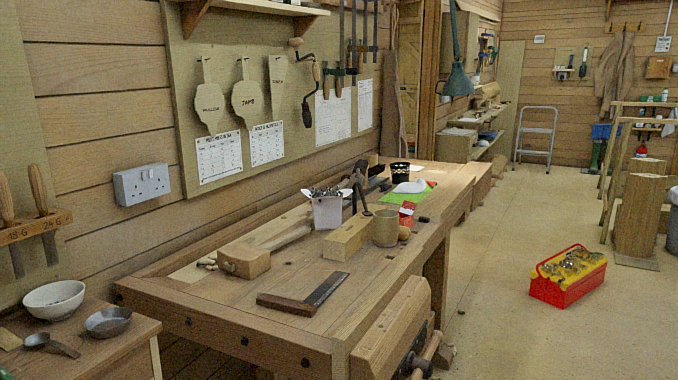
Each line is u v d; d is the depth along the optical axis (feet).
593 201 14.906
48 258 3.232
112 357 2.897
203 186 4.741
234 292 3.725
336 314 3.392
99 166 3.753
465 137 12.097
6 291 3.202
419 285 3.803
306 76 6.232
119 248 4.020
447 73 12.875
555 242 11.739
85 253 3.745
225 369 5.578
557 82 18.798
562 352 7.475
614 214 13.712
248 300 3.601
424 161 8.181
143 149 4.107
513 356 7.374
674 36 16.711
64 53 3.400
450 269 10.315
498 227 12.769
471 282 9.727
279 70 5.482
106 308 3.404
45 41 3.281
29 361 2.840
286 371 3.182
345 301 3.568
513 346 7.621
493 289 9.436
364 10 6.879
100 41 3.631
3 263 3.160
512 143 20.234
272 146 5.724
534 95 19.323
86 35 3.528
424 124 12.208
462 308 8.744
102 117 3.722
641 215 10.531
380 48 8.499
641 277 9.925
